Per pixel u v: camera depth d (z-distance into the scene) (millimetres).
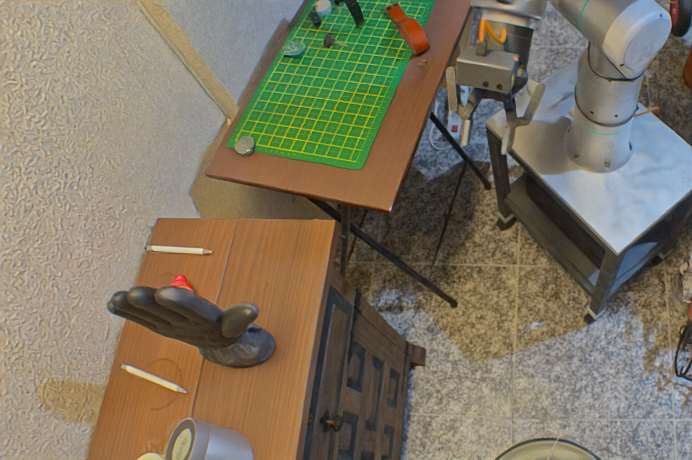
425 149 1837
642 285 1611
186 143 969
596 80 911
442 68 1026
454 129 1816
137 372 739
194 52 924
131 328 780
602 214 1104
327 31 1078
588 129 1048
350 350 985
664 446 1411
